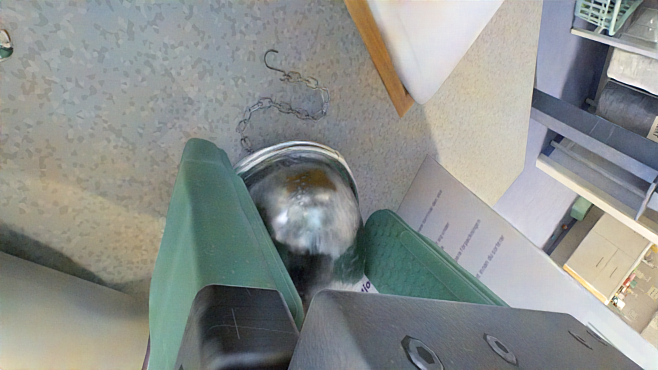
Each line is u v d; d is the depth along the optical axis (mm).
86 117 103
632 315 3803
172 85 113
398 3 127
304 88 146
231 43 119
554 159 2588
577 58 2246
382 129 189
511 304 168
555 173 2548
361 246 122
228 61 121
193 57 113
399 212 233
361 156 188
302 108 147
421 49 125
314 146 120
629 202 2208
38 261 113
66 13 90
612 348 74
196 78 117
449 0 126
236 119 133
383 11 94
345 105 164
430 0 128
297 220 102
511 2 209
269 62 131
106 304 112
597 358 59
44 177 103
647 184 2217
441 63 123
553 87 2221
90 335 103
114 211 120
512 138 302
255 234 57
